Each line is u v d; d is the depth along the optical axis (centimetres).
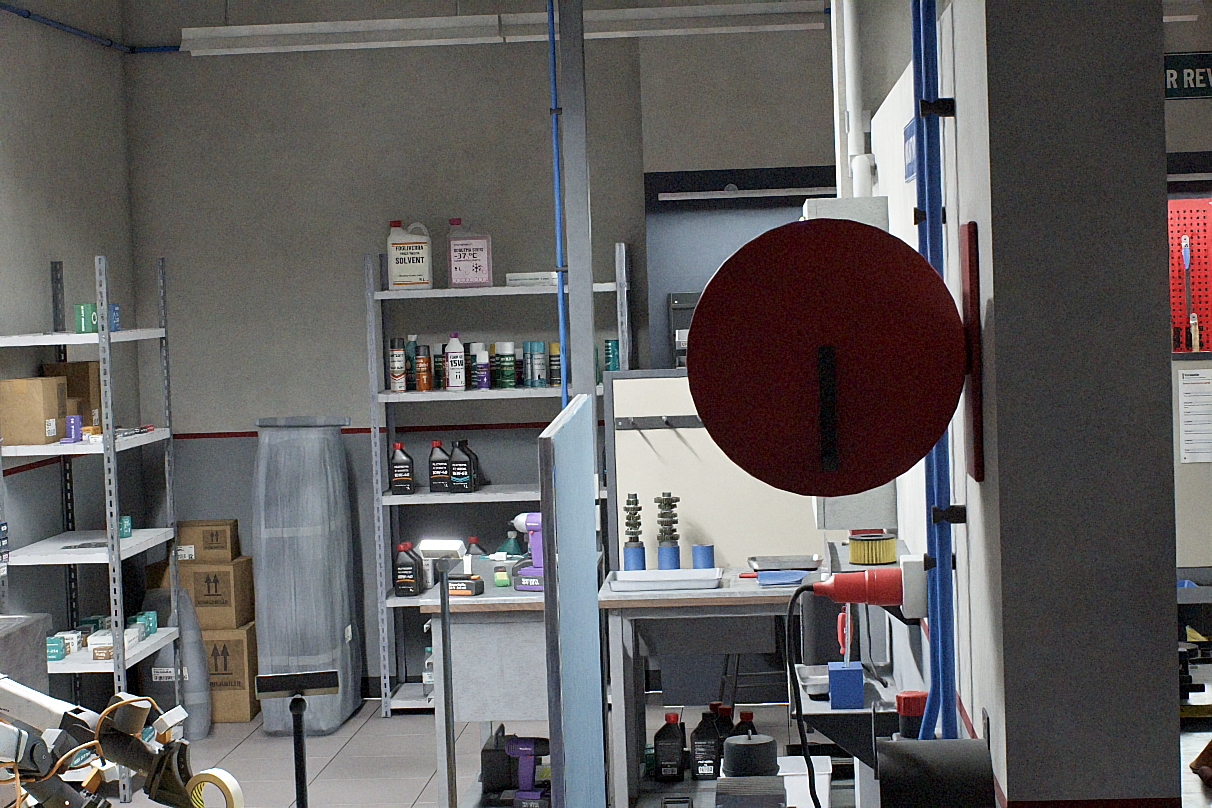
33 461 951.5
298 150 1104.7
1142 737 284.4
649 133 1055.5
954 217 337.4
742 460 301.0
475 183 1100.2
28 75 960.8
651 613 747.0
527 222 1099.6
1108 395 282.7
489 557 846.8
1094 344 282.5
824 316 299.4
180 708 451.7
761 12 942.9
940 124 358.1
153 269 1111.9
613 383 802.5
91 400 959.0
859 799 600.1
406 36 948.5
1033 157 281.9
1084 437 283.1
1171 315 1041.3
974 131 301.0
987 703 308.9
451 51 1097.9
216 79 1105.6
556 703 366.0
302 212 1106.1
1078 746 285.0
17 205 941.5
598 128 1095.3
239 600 1073.6
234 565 1068.0
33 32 969.2
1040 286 282.6
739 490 801.5
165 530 978.1
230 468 1114.3
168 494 987.4
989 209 284.3
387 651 1062.0
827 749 856.5
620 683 748.3
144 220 1111.0
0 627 760.1
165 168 1109.2
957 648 358.0
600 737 484.6
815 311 299.5
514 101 1097.2
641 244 1096.7
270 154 1105.7
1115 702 284.4
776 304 299.7
